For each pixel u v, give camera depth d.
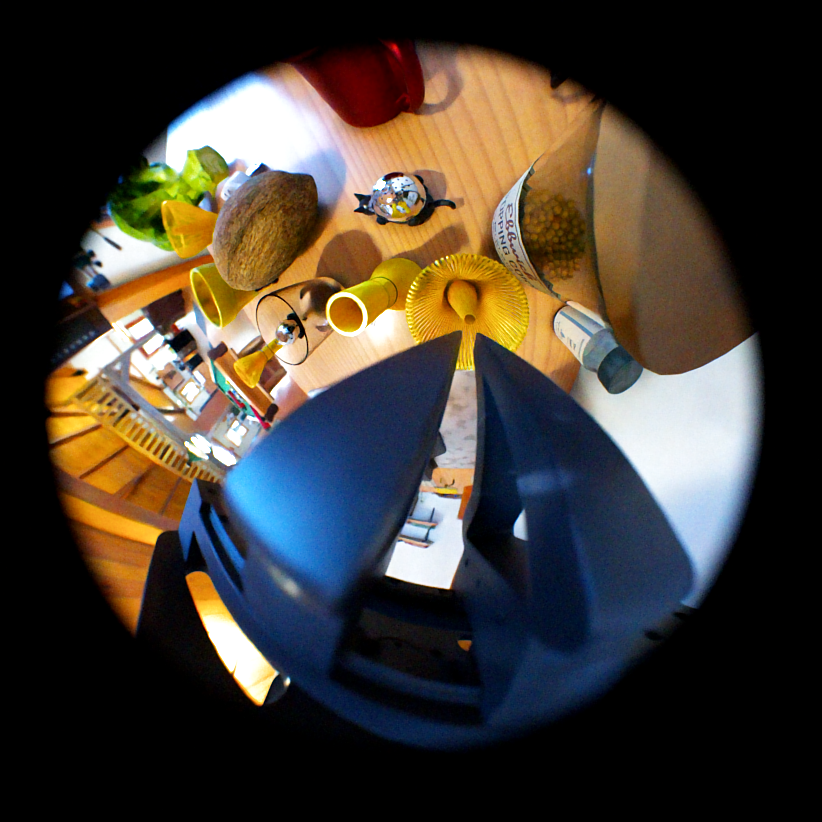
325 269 0.136
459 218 0.074
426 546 1.433
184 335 1.819
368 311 0.072
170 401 1.986
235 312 0.124
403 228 0.093
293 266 0.130
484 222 0.070
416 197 0.050
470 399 0.233
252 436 6.259
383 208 0.058
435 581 1.135
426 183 0.052
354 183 0.054
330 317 0.076
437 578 1.162
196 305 1.083
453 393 0.233
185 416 2.587
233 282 0.067
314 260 0.126
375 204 0.056
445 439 0.342
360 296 0.066
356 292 0.066
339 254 0.120
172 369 1.988
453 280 0.088
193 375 3.059
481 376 0.050
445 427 0.306
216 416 2.591
